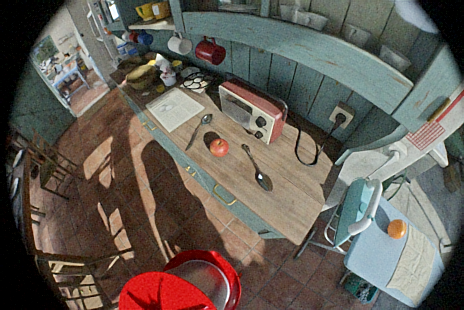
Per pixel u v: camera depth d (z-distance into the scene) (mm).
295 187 501
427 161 689
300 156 564
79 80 3050
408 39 189
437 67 75
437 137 241
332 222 1213
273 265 1052
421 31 142
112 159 1557
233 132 622
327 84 476
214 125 642
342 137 580
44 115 1348
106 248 1031
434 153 602
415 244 351
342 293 855
